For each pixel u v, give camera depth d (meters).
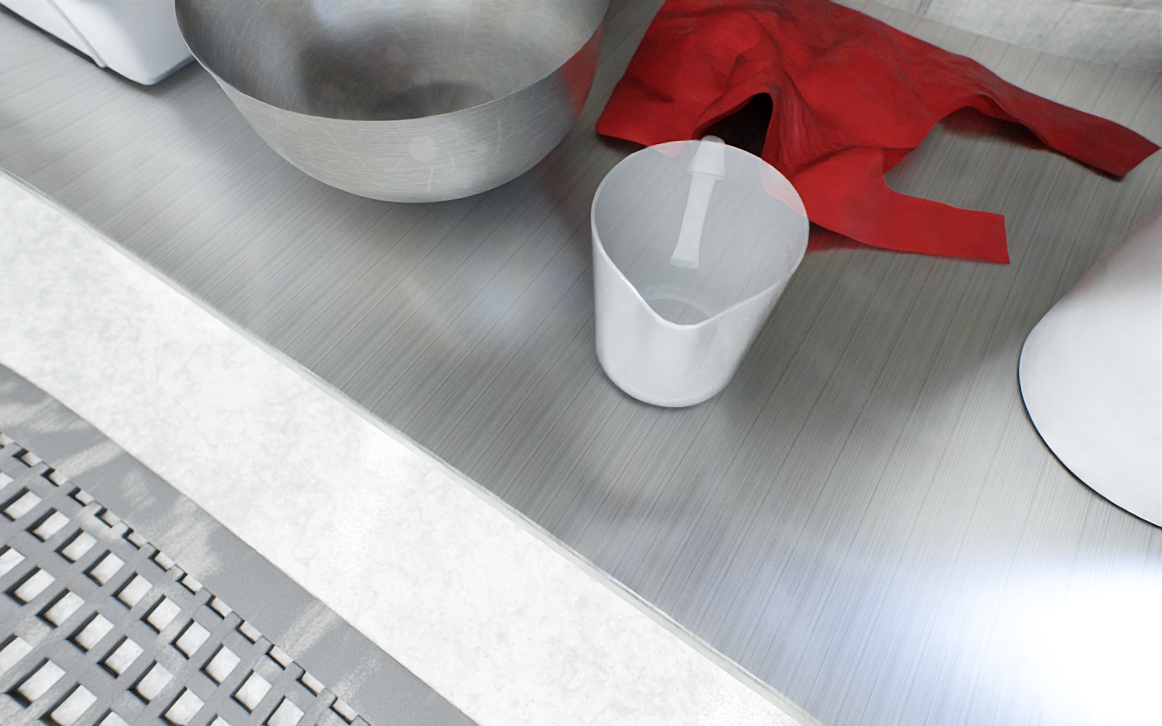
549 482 0.407
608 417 0.429
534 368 0.448
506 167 0.449
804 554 0.385
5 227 0.769
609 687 0.527
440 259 0.497
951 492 0.404
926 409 0.433
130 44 0.560
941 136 0.564
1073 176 0.538
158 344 0.691
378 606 0.559
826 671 0.353
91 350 0.687
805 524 0.394
